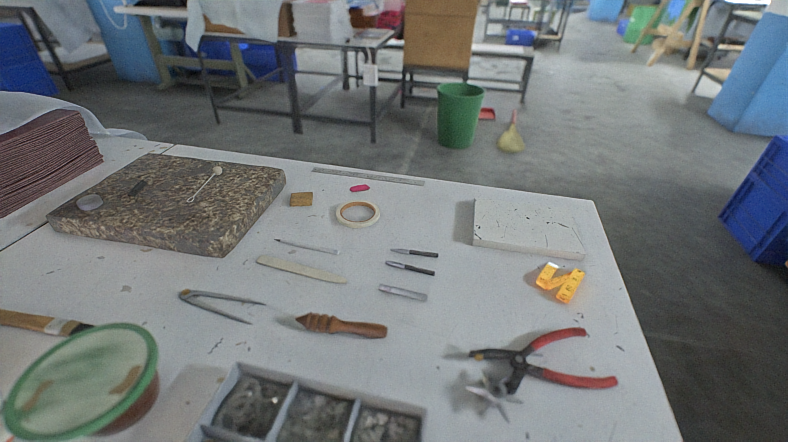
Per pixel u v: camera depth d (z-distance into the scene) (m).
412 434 0.446
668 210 2.214
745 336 1.494
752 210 1.920
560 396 0.504
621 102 3.784
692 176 2.557
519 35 5.650
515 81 3.917
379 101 3.672
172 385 0.506
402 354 0.551
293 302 0.627
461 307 0.625
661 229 2.061
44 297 0.626
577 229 0.806
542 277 0.666
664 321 1.547
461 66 3.205
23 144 0.821
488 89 3.695
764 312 1.596
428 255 0.721
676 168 2.648
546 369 0.519
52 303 0.616
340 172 0.986
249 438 0.425
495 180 2.463
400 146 2.854
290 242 0.743
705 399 1.280
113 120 3.160
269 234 0.772
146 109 3.380
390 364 0.537
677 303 1.628
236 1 2.512
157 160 0.930
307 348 0.556
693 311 1.593
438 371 0.530
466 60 3.167
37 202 0.850
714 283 1.731
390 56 5.180
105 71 4.331
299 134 2.999
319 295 0.641
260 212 0.816
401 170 2.549
